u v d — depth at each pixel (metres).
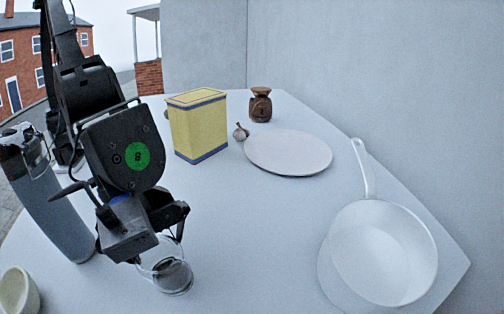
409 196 0.375
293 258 0.274
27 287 0.084
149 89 4.504
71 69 0.144
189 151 0.492
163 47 3.317
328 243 0.222
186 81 3.752
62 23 0.147
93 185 0.170
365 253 0.258
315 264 0.260
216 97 0.489
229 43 3.498
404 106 0.449
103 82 0.158
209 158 0.540
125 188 0.125
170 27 3.140
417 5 0.289
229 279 0.241
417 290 0.141
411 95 0.414
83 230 0.221
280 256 0.279
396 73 0.459
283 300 0.209
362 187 0.424
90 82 0.145
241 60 3.706
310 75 1.094
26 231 0.204
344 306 0.170
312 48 1.014
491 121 0.160
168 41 3.276
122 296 0.184
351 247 0.275
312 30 0.971
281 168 0.479
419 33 0.324
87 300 0.154
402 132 0.468
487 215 0.154
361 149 0.367
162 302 0.193
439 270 0.178
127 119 0.132
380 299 0.176
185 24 3.166
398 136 0.487
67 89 0.123
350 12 0.606
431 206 0.342
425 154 0.378
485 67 0.150
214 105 0.500
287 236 0.315
